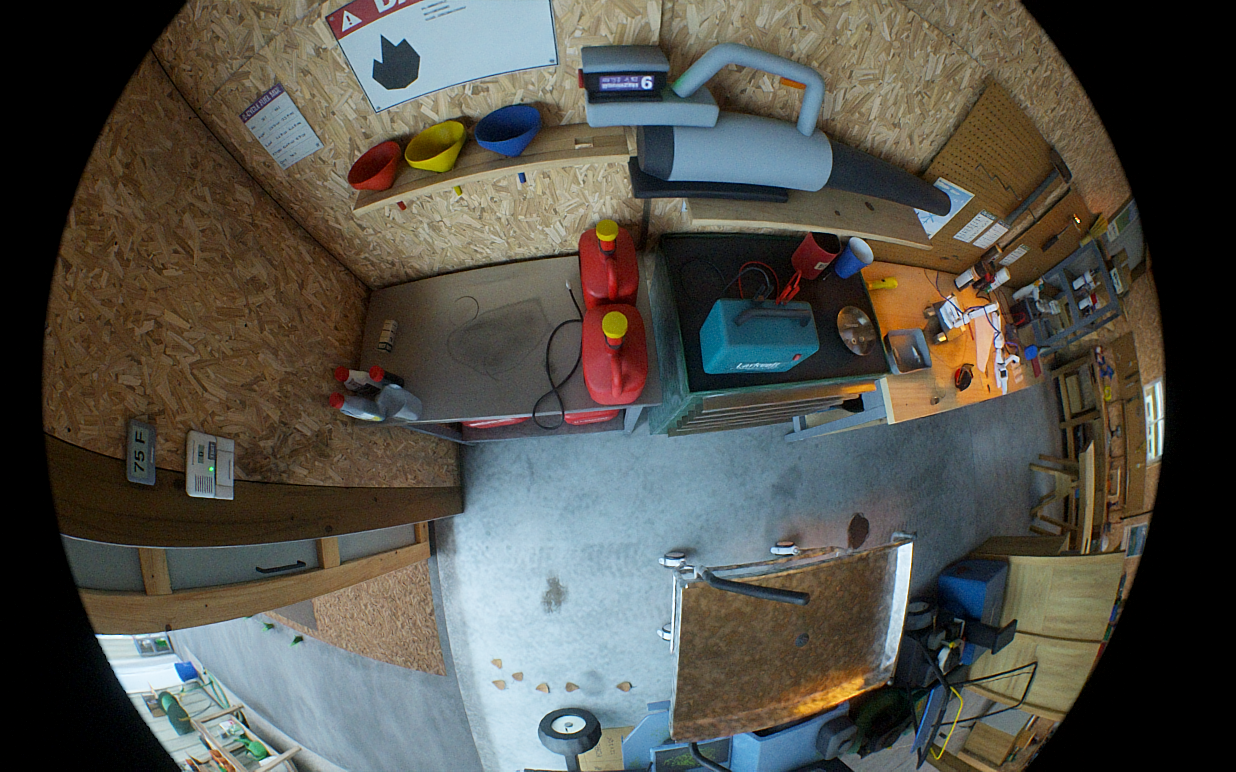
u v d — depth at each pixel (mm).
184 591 258
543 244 944
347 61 294
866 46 293
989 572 1016
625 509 1664
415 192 540
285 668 1319
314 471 701
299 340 679
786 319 674
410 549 1410
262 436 530
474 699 1392
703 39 376
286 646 1381
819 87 339
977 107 263
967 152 408
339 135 439
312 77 287
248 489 461
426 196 683
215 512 350
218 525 350
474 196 720
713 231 930
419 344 928
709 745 1011
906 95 360
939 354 906
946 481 1592
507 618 1531
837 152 460
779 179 507
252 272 490
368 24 245
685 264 908
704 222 581
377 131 469
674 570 1331
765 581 932
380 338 906
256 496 481
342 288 861
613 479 1701
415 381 902
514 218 821
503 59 397
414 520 1188
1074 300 533
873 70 340
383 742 1233
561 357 906
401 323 948
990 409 1688
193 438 311
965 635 898
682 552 1603
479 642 1492
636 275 805
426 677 1419
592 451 1736
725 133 448
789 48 359
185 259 280
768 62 319
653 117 420
